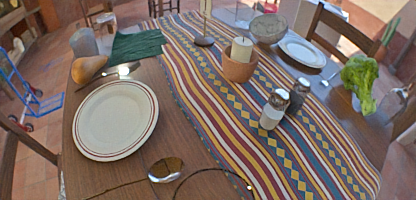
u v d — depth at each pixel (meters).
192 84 0.364
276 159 0.257
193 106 0.325
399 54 1.842
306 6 1.003
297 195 0.211
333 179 0.221
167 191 0.219
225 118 0.310
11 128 0.275
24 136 0.328
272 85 0.376
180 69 0.396
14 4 1.230
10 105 1.132
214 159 0.258
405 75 1.883
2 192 0.164
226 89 0.360
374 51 0.478
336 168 0.235
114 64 0.406
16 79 1.471
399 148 0.966
